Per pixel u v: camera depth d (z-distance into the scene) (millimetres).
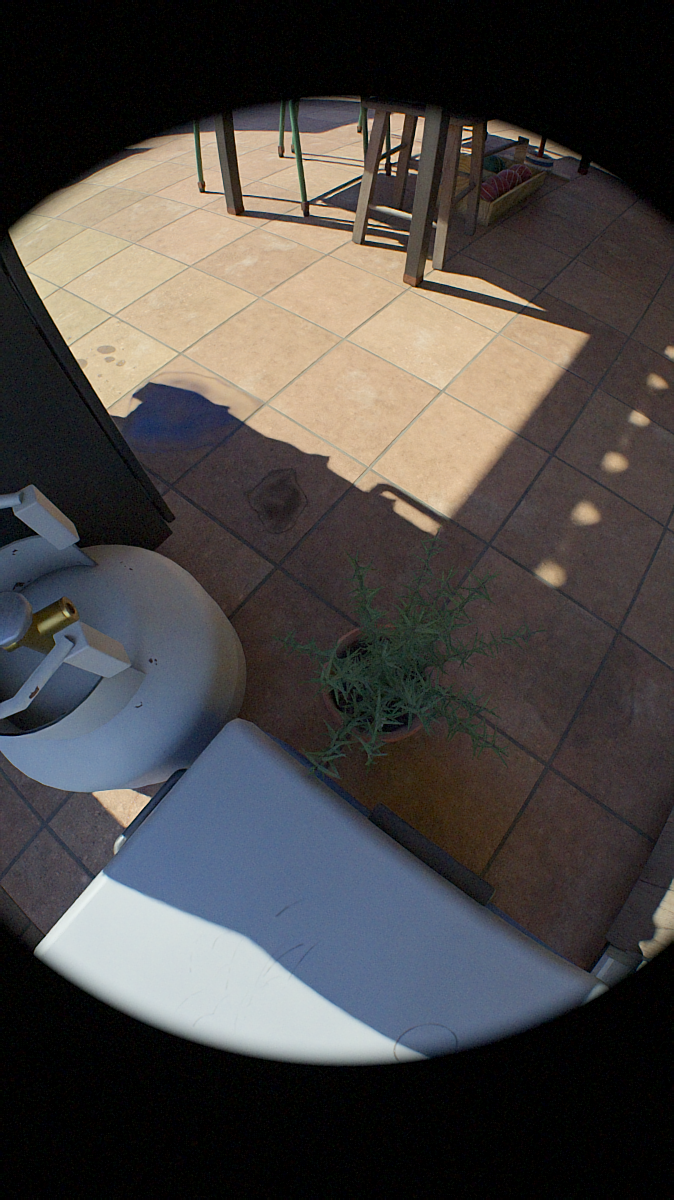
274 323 1110
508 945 320
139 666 425
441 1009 298
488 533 871
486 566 842
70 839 633
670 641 790
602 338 1137
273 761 377
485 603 812
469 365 1065
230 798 363
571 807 673
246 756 377
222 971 308
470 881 368
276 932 322
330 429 967
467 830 659
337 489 904
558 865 638
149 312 1128
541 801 677
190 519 867
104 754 414
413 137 1115
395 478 919
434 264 1220
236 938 319
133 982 298
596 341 1130
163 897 329
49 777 416
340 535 861
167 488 896
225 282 1186
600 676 761
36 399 408
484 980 308
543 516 891
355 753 703
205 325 1104
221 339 1081
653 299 1249
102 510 582
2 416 387
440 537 865
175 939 316
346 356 1062
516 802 677
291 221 1336
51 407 428
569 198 1536
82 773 415
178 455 930
